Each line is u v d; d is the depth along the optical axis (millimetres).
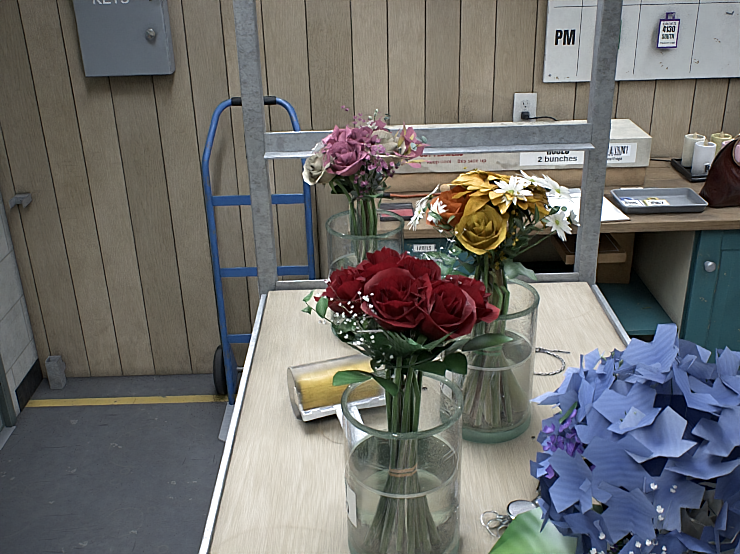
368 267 693
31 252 3229
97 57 2824
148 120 3012
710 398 427
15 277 3235
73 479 2852
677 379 423
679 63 2929
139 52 2818
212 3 2843
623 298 2933
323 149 1080
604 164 1268
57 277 3276
